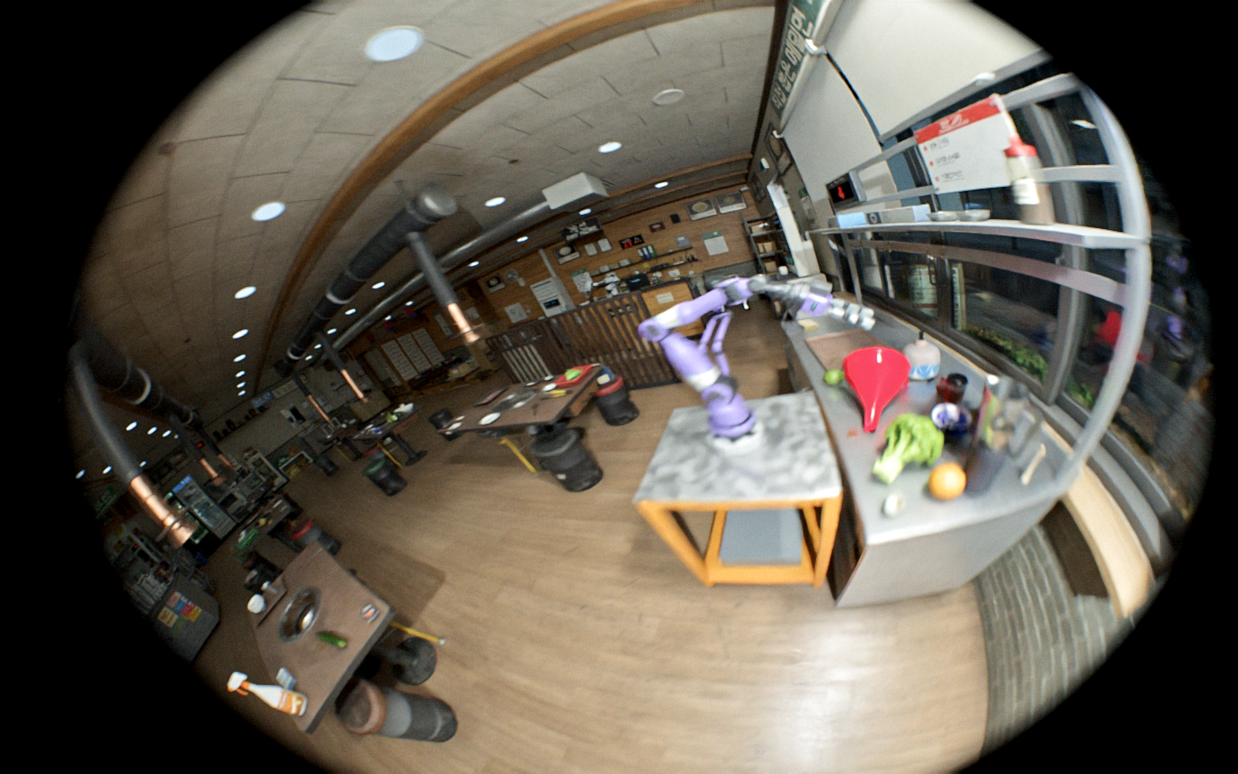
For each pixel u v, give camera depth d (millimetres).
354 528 2187
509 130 1165
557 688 691
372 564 1630
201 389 1722
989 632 322
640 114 1372
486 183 1833
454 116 827
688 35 541
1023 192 159
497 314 7448
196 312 782
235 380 2598
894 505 432
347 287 1876
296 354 2907
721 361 873
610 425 2801
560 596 1212
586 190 2369
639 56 697
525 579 1360
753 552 986
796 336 1408
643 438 2429
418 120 690
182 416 1142
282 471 4733
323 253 1524
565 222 4354
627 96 1096
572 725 496
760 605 921
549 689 686
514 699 625
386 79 372
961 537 384
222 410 3313
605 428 2776
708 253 5445
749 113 1533
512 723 489
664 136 1850
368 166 839
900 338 1041
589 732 460
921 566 476
